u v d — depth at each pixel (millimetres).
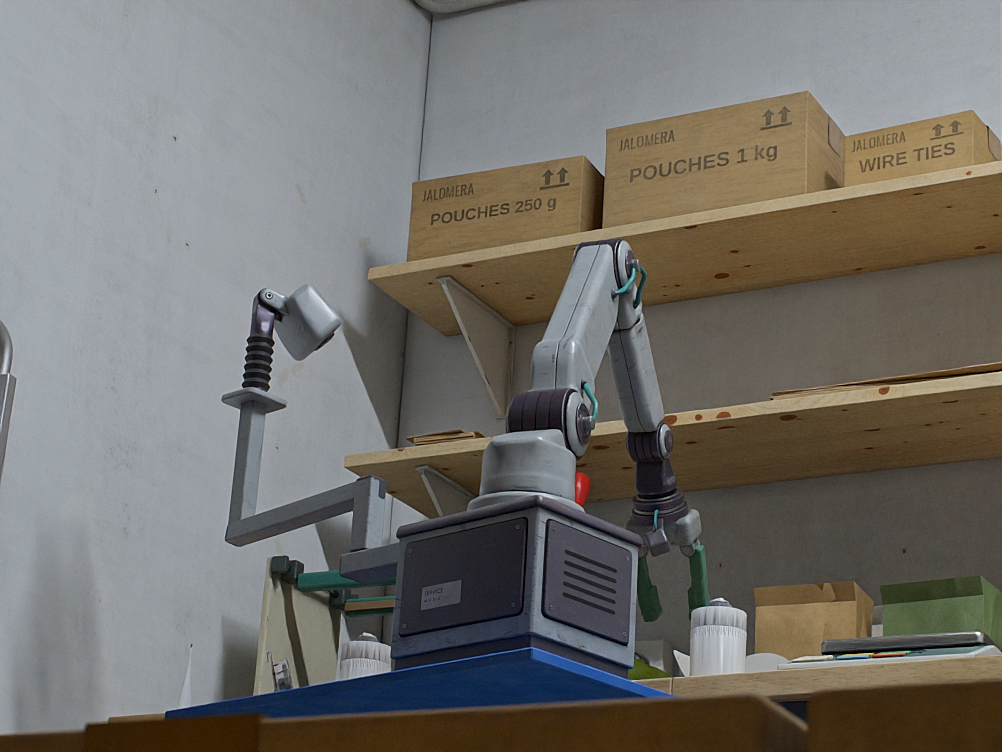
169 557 3200
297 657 3266
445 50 4037
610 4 3897
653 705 480
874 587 3291
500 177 3592
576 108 3853
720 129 3418
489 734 494
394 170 3897
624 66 3836
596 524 2328
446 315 3728
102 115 3191
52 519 2987
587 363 2557
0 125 2994
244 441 2758
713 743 470
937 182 3187
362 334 3736
